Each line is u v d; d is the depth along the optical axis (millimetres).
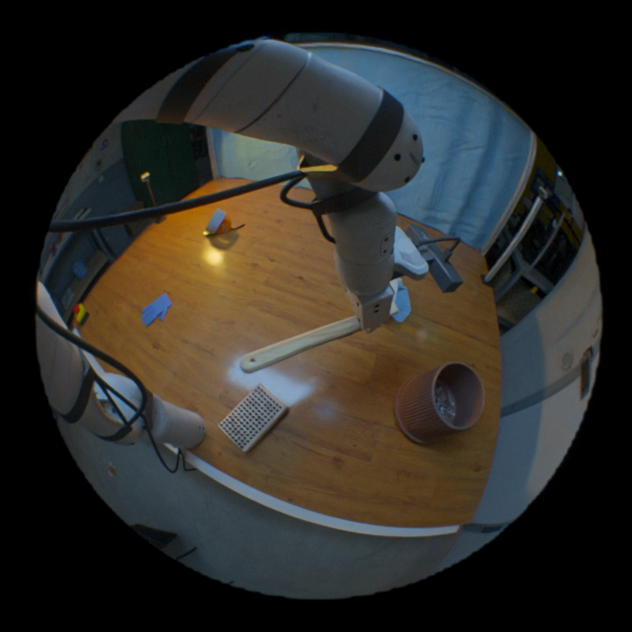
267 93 55
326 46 346
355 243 199
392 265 245
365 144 94
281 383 554
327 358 602
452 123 551
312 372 577
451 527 318
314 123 79
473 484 395
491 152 560
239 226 886
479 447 462
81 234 1334
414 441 485
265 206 1003
